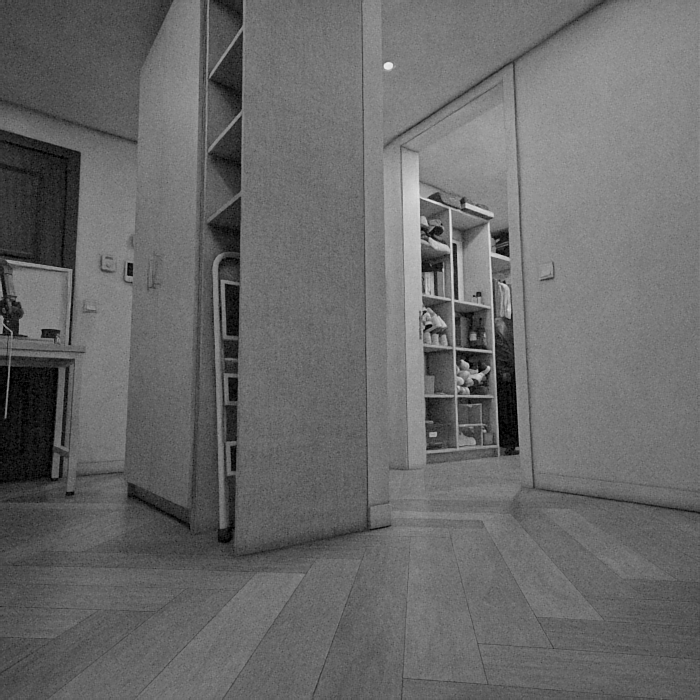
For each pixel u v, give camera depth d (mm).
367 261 1856
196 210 1864
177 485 1829
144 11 2509
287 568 1327
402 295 3492
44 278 3148
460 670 813
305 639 923
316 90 1789
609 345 2334
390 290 3621
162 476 1979
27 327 3067
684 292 2104
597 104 2462
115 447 3414
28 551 1533
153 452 2100
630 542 1569
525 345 2678
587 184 2473
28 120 3298
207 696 748
